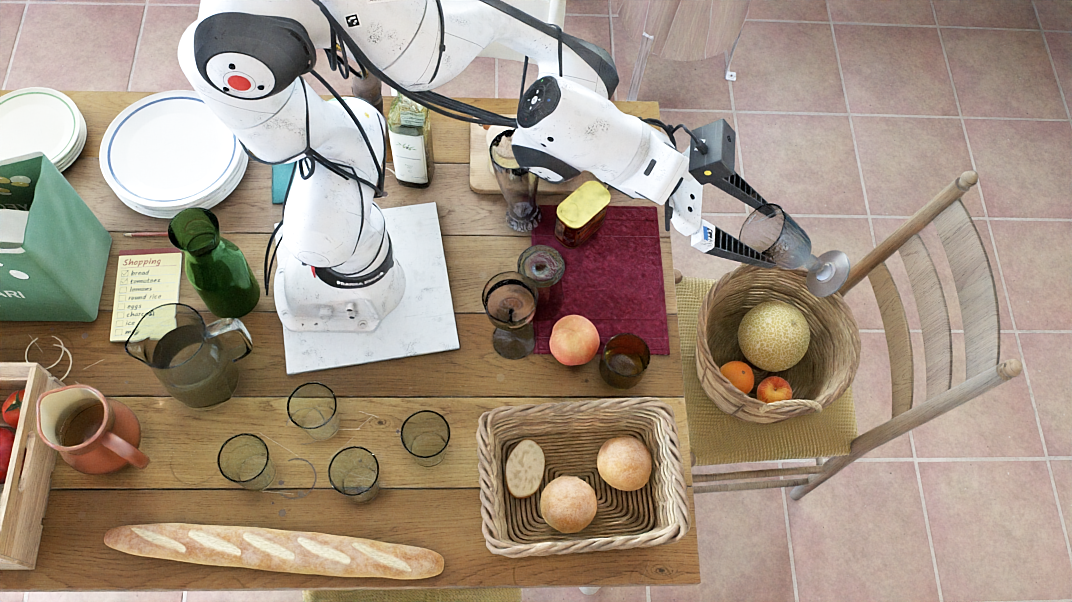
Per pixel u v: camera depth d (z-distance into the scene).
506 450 1.455
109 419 1.283
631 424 1.466
